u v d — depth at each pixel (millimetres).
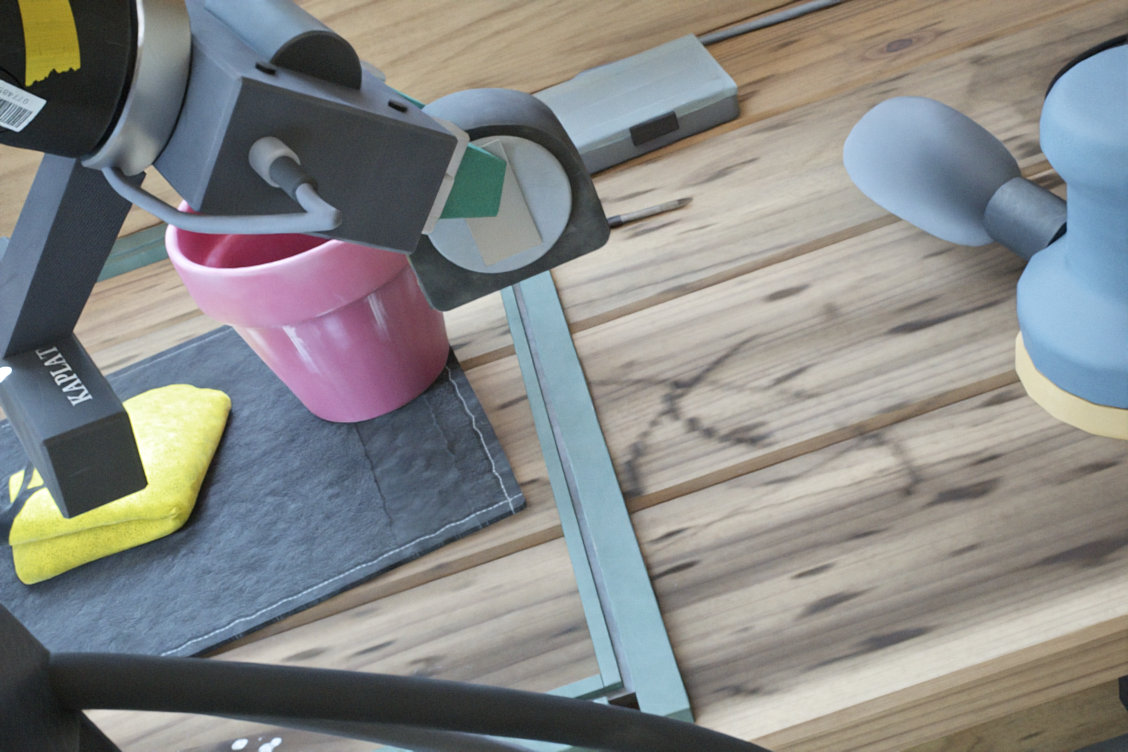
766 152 878
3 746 159
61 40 370
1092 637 553
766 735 557
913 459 646
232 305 697
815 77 930
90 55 376
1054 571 577
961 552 598
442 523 696
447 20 975
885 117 728
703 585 624
